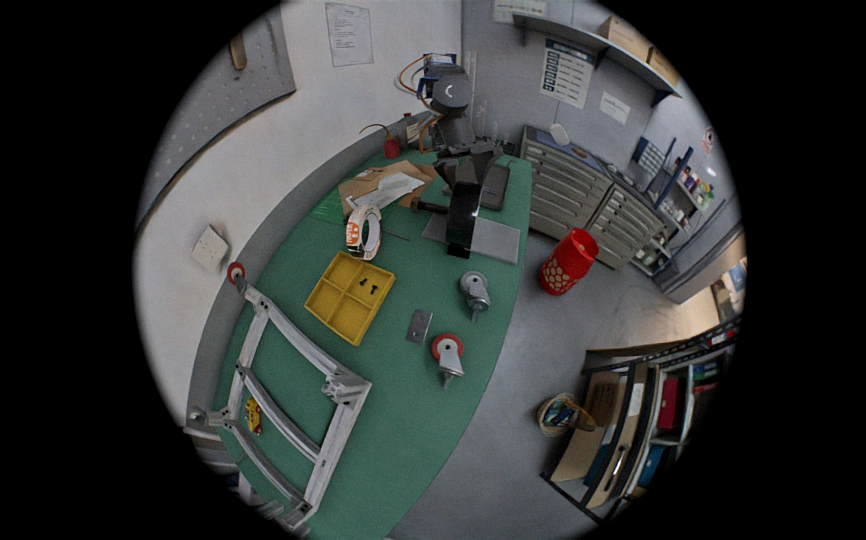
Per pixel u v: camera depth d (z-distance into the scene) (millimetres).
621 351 608
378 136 657
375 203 460
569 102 740
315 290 327
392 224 437
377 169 584
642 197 705
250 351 230
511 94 955
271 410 155
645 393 277
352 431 192
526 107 1004
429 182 532
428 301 333
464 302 331
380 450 176
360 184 530
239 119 110
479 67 818
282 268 376
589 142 929
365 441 184
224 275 229
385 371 264
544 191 1124
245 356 206
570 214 1142
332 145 467
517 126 1213
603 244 1132
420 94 216
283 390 210
